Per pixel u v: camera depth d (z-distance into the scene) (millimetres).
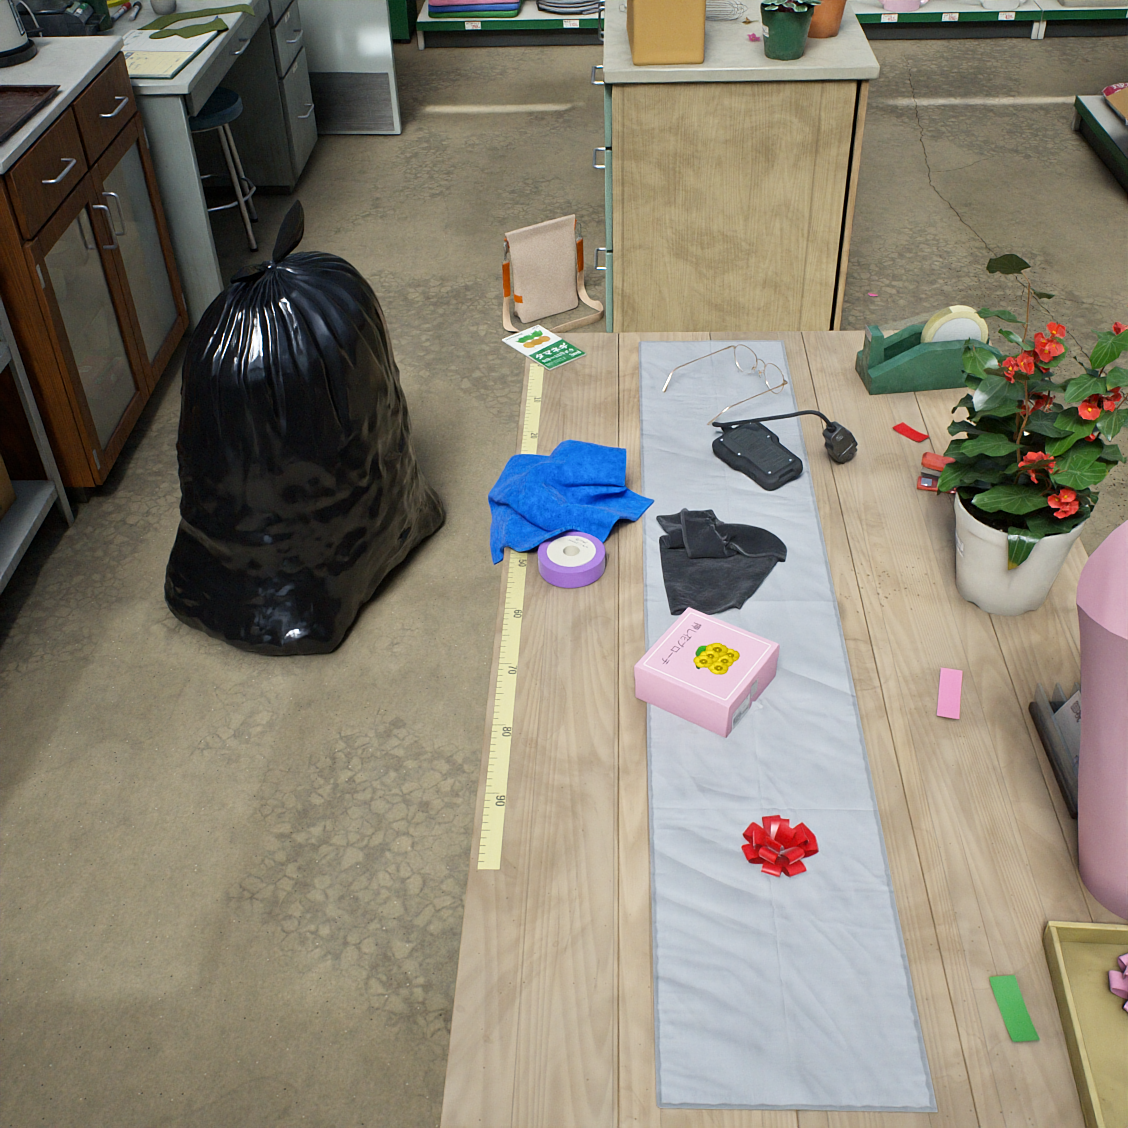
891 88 5207
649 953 1215
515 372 3543
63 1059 1978
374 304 2602
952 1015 1157
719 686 1416
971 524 1508
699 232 3144
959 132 4821
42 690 2613
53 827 2335
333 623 2652
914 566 1650
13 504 2913
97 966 2105
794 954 1209
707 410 1948
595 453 1738
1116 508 2993
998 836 1311
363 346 2528
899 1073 1114
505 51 5699
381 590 2831
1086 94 5097
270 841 2297
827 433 1785
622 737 1431
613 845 1315
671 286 3237
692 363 2058
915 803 1347
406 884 2217
